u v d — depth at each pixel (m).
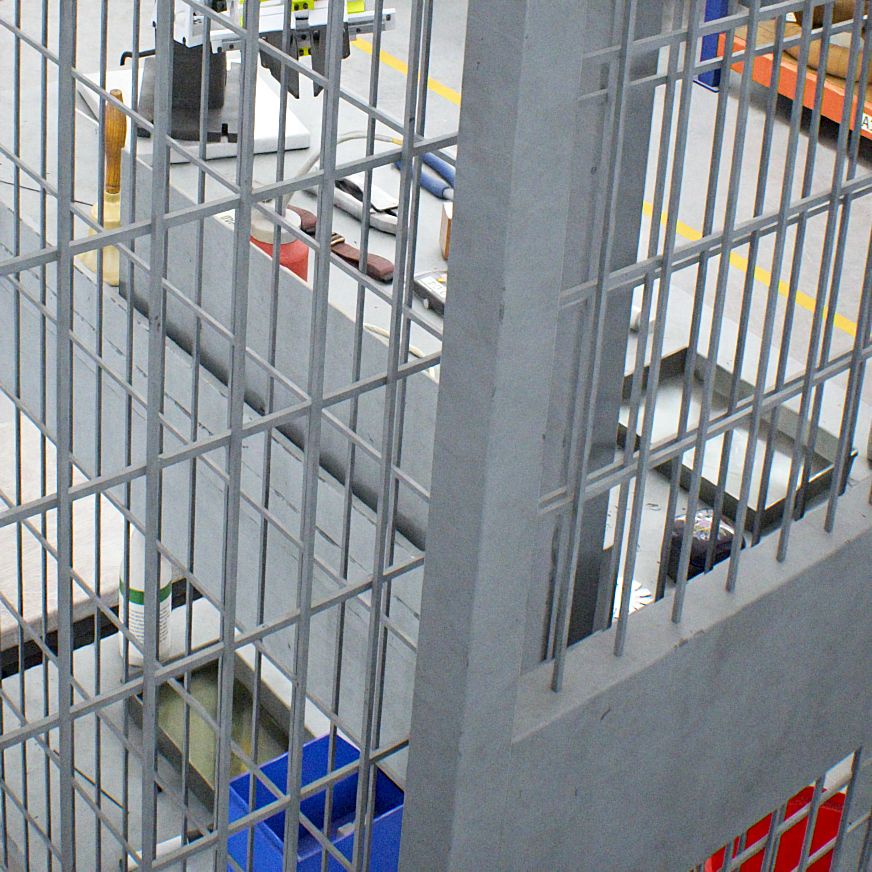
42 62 1.641
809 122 5.293
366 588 1.004
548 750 0.994
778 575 1.113
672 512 1.167
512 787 0.982
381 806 2.377
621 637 1.033
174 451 0.892
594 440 1.150
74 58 1.598
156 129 0.827
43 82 1.645
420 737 0.964
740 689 1.110
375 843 2.191
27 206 2.088
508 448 0.895
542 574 1.166
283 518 1.640
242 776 2.229
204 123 1.448
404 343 1.286
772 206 4.775
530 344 0.884
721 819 1.144
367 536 1.543
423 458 1.516
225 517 1.507
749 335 1.953
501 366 0.875
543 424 0.907
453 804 0.951
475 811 0.963
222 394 1.691
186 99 2.279
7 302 2.126
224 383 1.740
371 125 1.280
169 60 1.473
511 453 0.898
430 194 2.194
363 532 1.547
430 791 0.964
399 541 1.514
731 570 1.093
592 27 1.062
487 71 0.848
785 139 5.169
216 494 1.820
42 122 1.657
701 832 1.132
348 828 2.321
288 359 1.650
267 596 1.774
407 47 5.545
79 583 1.728
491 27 0.841
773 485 1.701
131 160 1.542
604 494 1.172
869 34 1.168
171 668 0.928
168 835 2.324
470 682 0.928
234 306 1.450
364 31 2.032
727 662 1.090
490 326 0.872
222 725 0.960
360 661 1.666
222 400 1.691
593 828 1.047
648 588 1.555
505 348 0.873
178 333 1.793
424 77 1.228
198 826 1.619
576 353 1.115
